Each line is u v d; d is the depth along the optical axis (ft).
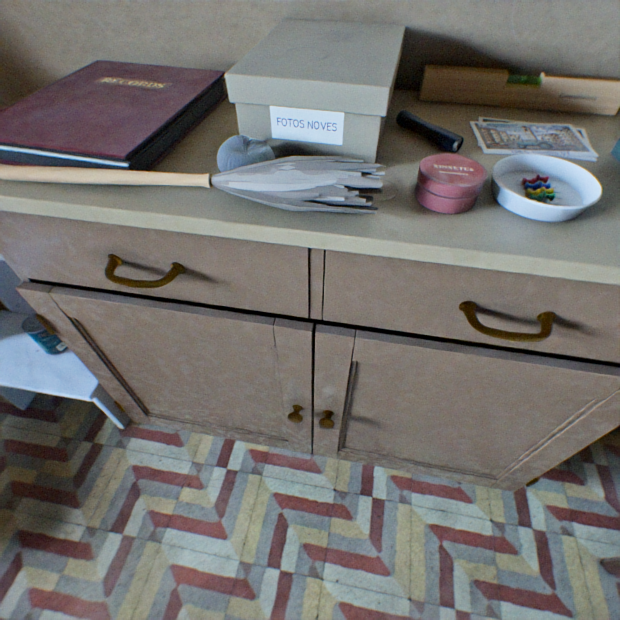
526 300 1.473
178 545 2.957
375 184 1.181
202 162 1.581
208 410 2.858
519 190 1.421
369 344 1.796
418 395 2.116
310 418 2.576
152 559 2.898
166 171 1.534
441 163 1.351
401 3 1.848
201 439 3.507
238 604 2.722
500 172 1.467
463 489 3.225
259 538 2.989
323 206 1.263
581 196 1.391
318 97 1.378
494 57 1.945
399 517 3.085
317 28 1.783
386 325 1.748
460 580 2.813
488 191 1.440
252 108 1.477
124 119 1.577
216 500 3.169
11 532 3.018
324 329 1.812
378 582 2.805
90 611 2.696
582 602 2.728
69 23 2.190
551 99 1.885
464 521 3.067
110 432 3.550
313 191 1.226
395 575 2.833
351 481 3.266
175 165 1.565
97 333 2.248
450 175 1.298
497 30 1.860
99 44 2.248
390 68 1.425
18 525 3.049
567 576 2.828
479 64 1.980
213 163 1.576
